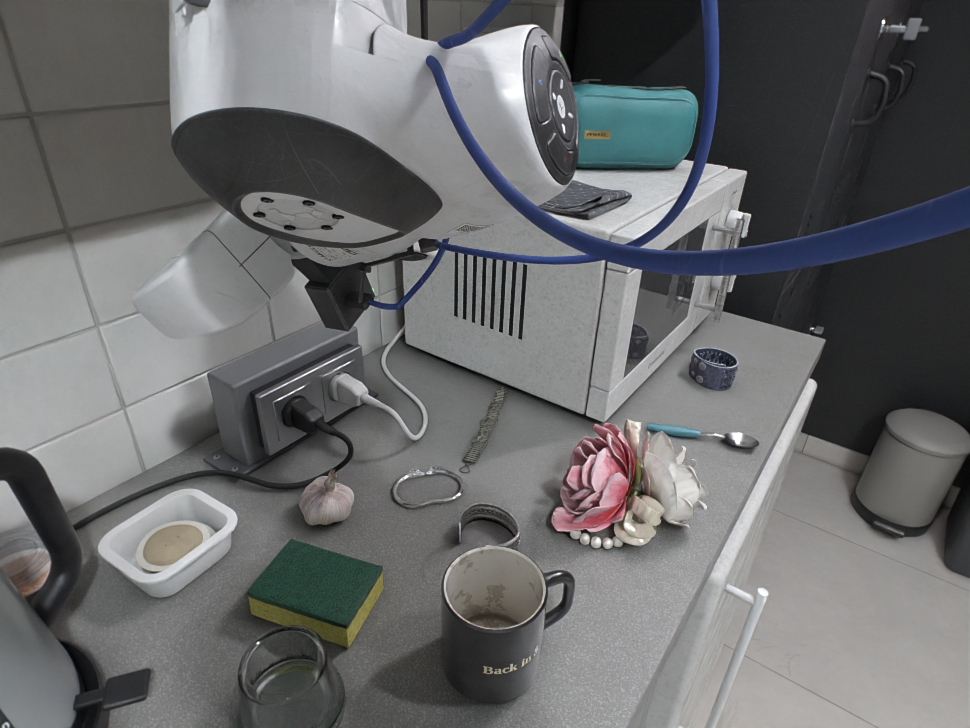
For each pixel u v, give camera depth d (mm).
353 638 533
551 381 835
